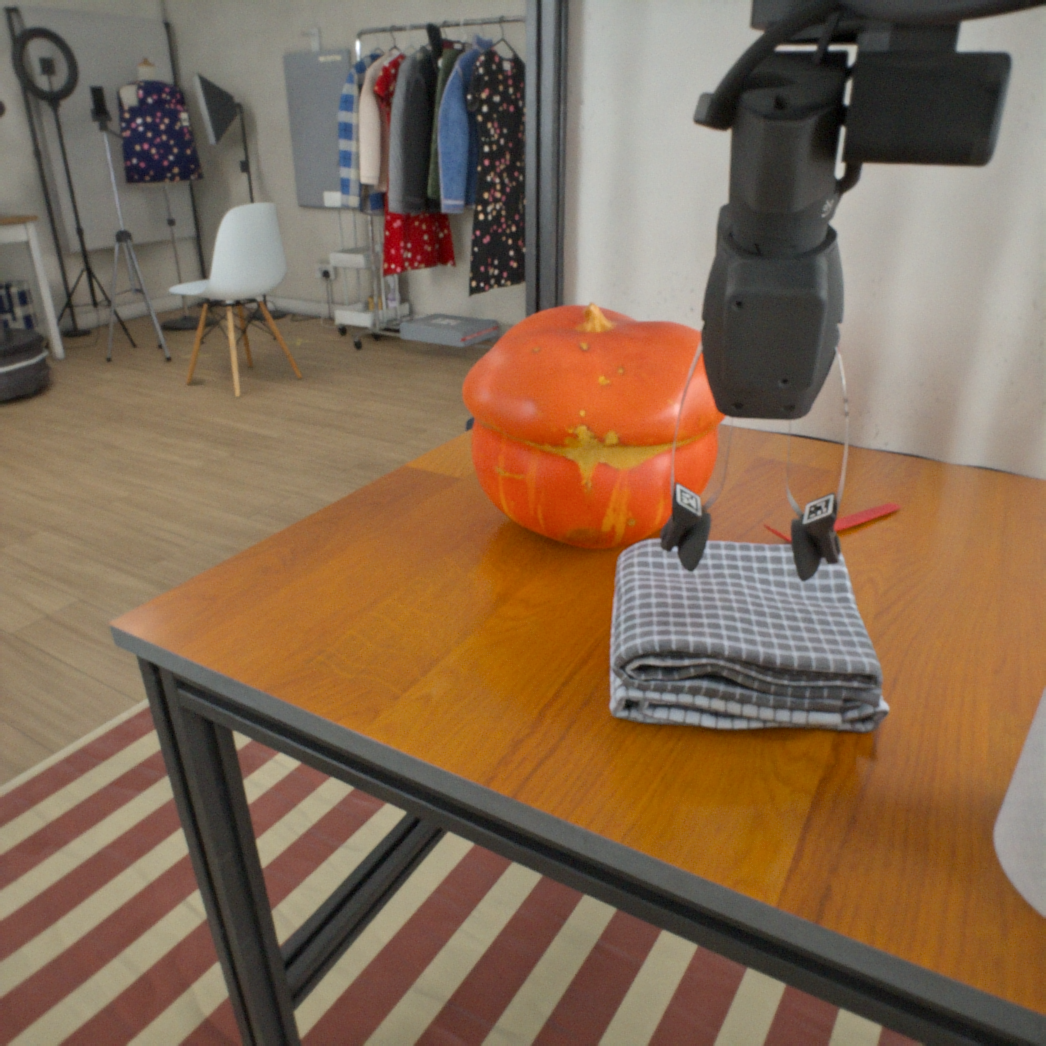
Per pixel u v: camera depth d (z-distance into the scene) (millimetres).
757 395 403
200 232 5530
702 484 739
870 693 506
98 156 4668
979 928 397
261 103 4844
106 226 4813
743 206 333
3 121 4315
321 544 779
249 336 4761
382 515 837
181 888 1266
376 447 3069
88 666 1810
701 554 500
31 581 2156
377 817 1404
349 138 3837
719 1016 1078
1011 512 841
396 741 527
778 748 519
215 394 3704
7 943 1167
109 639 1908
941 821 462
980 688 573
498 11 3899
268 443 3114
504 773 500
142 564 2242
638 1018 1077
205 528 2446
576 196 1077
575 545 749
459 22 3603
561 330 726
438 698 567
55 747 1567
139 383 3880
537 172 1051
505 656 612
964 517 830
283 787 1468
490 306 4571
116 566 2232
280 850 1337
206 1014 1079
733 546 611
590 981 1127
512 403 674
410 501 869
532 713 552
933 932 396
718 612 539
